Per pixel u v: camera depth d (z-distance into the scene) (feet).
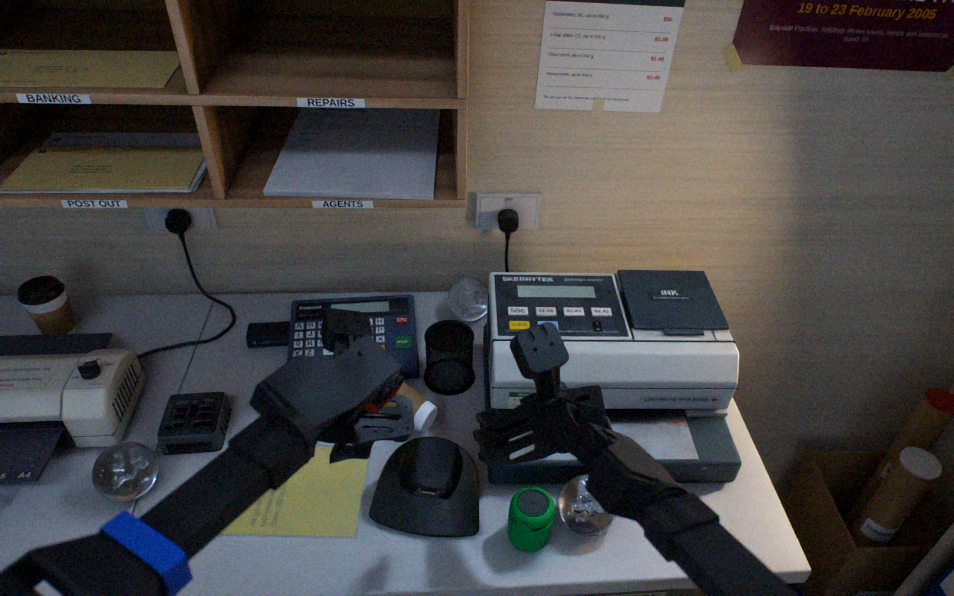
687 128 3.765
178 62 2.663
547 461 3.077
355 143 3.100
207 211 3.836
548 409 2.246
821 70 3.608
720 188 4.031
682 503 1.718
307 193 2.764
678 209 4.104
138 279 4.133
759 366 5.055
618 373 3.137
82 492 3.046
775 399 5.314
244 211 3.888
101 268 4.062
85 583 1.340
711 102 3.677
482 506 3.088
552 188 3.944
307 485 3.126
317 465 3.214
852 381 5.247
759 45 3.491
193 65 2.397
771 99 3.692
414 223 4.025
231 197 2.744
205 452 3.246
